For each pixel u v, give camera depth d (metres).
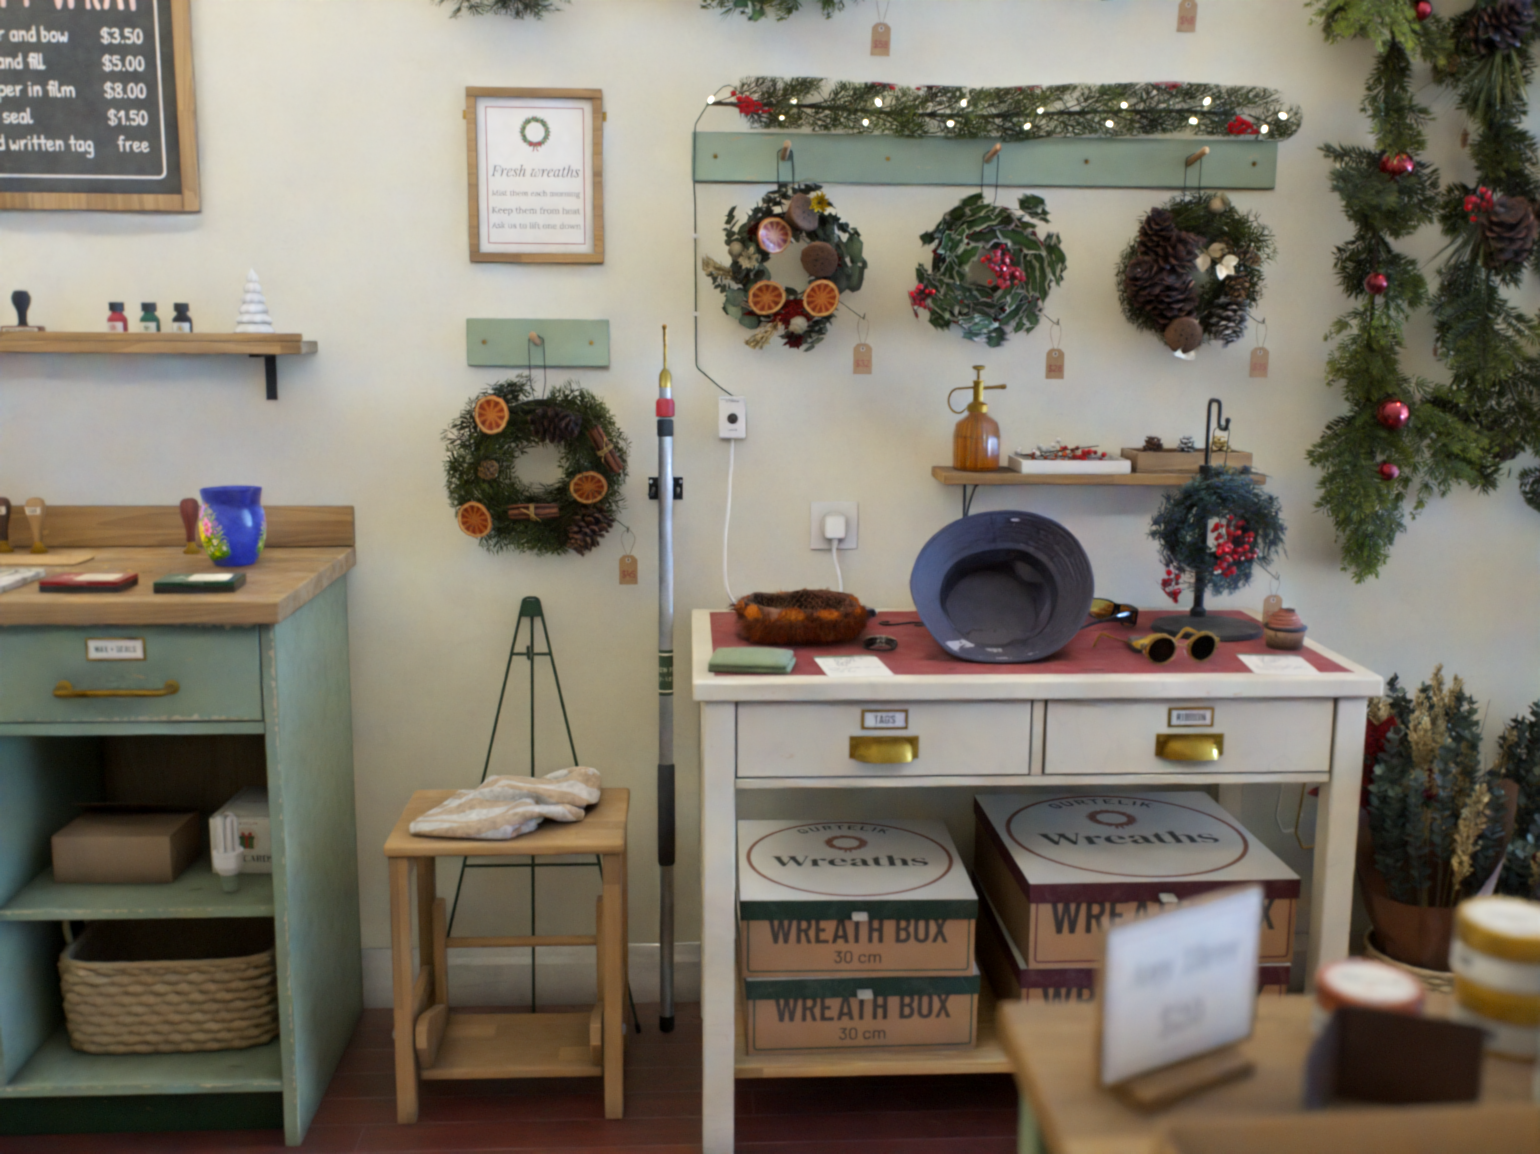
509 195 2.501
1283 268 2.602
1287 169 2.574
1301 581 2.698
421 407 2.556
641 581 2.628
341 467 2.565
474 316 2.536
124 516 2.537
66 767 2.441
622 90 2.489
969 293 2.512
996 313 2.516
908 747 2.147
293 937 2.229
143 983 2.292
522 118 2.482
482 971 2.716
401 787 2.665
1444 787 2.163
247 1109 2.304
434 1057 2.374
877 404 2.600
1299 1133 0.767
